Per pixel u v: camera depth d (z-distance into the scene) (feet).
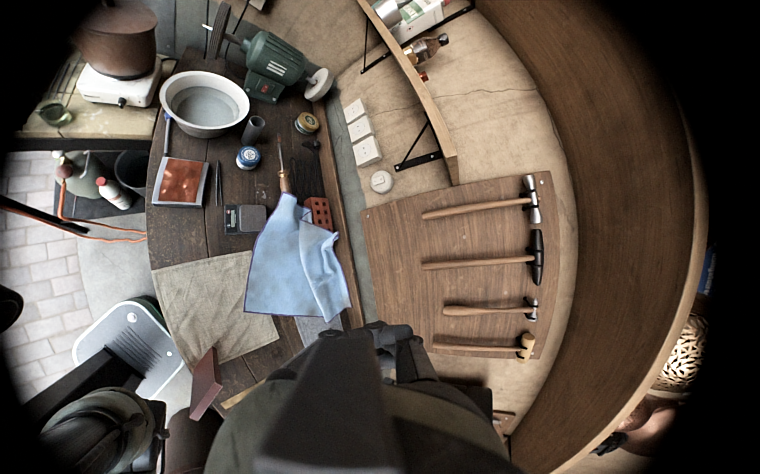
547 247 0.595
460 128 0.841
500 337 0.901
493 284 0.932
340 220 1.804
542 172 0.509
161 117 0.396
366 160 1.387
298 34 0.628
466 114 0.758
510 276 0.828
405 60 0.448
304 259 1.540
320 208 1.627
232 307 0.987
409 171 1.256
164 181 0.519
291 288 1.427
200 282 0.804
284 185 1.224
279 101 1.265
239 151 0.938
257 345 1.094
